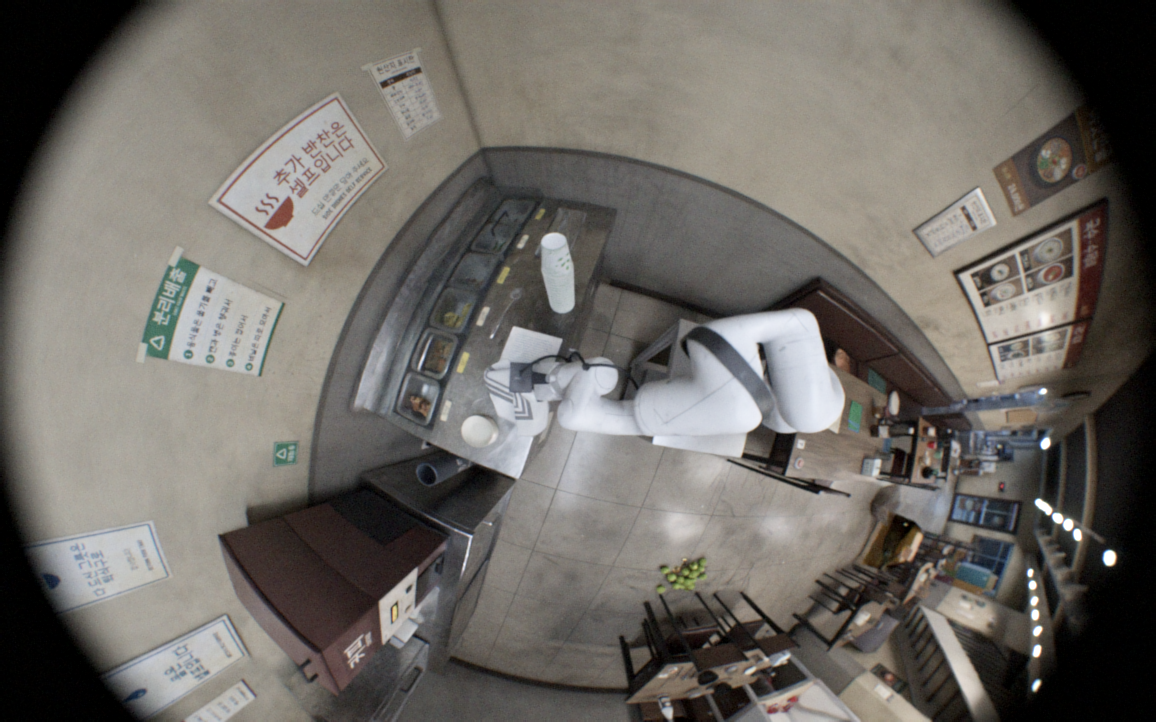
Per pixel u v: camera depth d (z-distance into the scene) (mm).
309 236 299
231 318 169
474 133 615
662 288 1566
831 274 733
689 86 304
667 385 287
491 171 859
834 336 1040
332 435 527
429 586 449
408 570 358
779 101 222
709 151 519
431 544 515
